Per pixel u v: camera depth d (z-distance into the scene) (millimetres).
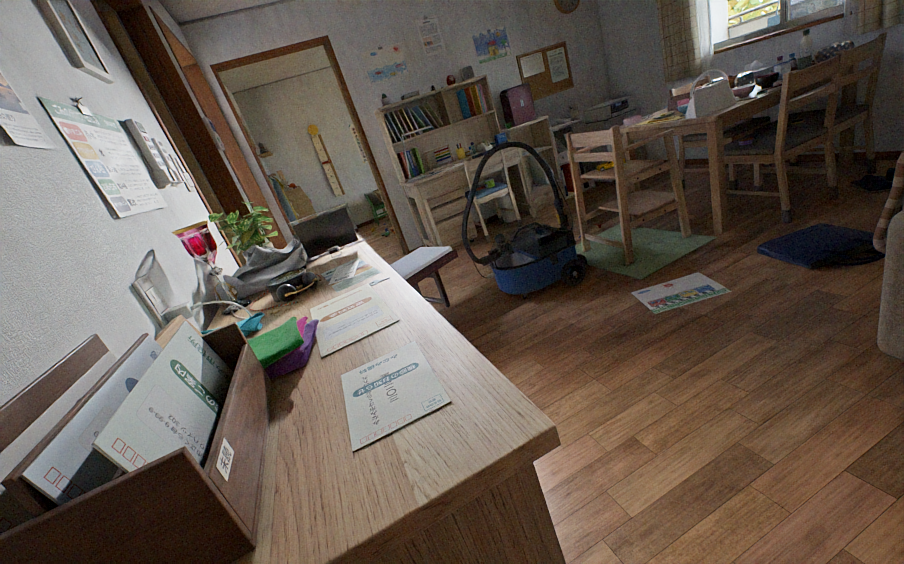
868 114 2496
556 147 4216
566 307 2257
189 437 353
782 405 1281
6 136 547
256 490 352
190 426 364
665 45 3678
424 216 3631
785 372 1393
